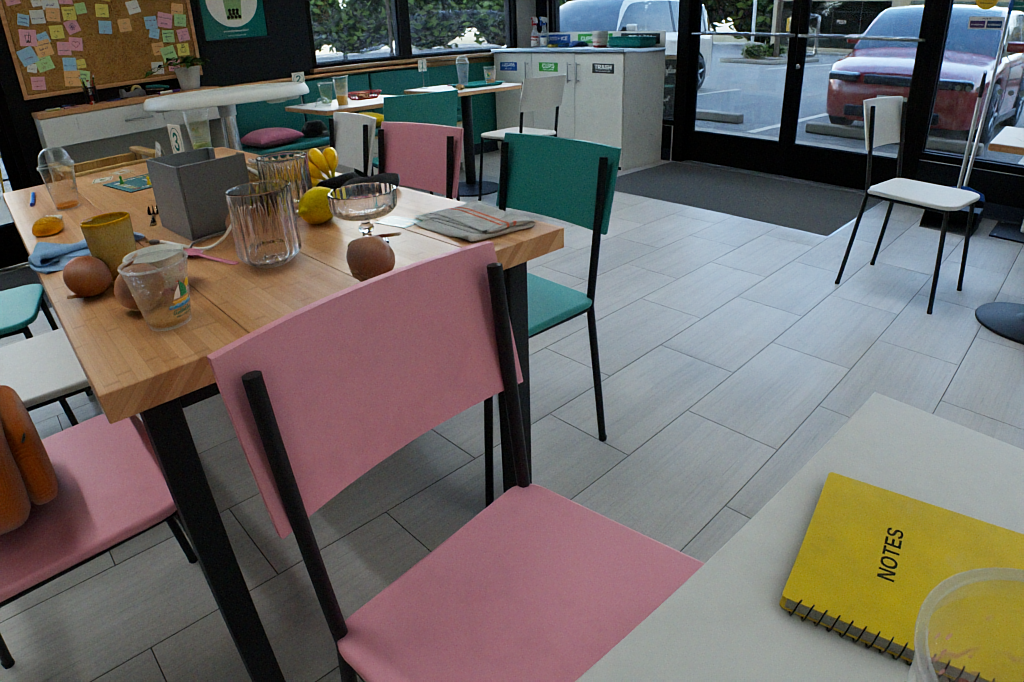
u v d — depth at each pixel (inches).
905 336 87.96
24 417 32.59
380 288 28.17
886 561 15.41
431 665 25.85
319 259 40.61
